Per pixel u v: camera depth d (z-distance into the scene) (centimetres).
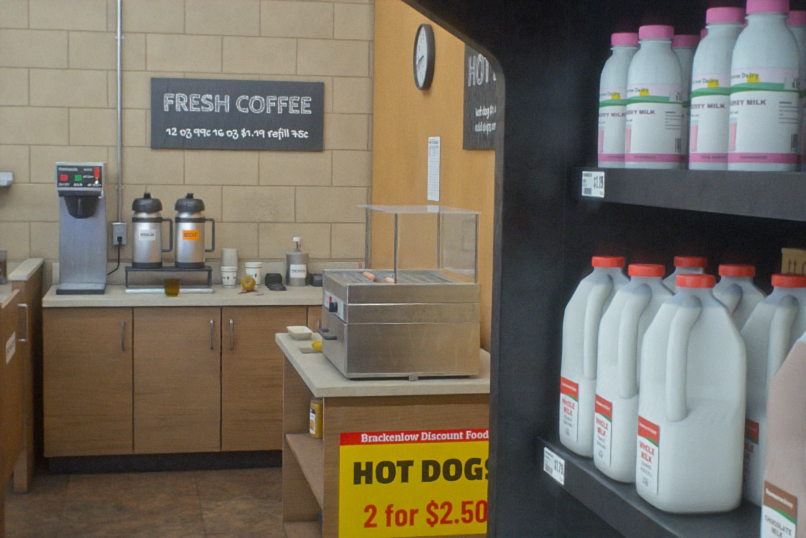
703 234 169.1
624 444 143.0
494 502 167.0
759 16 121.4
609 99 156.9
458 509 393.9
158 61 668.0
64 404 605.2
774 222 171.1
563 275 165.6
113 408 610.1
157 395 613.9
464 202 497.0
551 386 166.6
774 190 111.2
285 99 681.3
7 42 651.7
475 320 395.0
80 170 614.8
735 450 131.5
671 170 133.0
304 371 407.0
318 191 691.4
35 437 622.8
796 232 171.9
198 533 520.5
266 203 686.2
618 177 147.8
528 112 162.7
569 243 165.4
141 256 641.4
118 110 664.2
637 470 137.3
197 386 617.5
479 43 160.7
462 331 394.4
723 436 130.9
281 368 625.2
